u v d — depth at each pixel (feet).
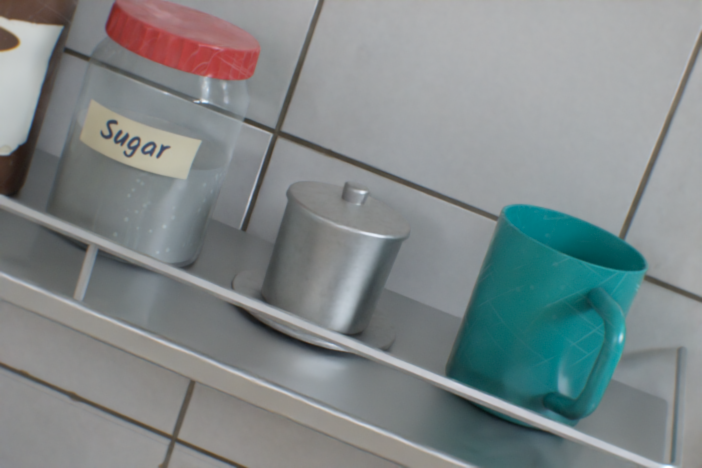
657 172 2.877
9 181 2.772
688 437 2.982
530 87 2.888
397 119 2.954
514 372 2.579
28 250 2.609
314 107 2.981
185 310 2.598
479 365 2.610
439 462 2.420
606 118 2.873
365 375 2.597
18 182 2.803
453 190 2.964
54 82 3.076
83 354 3.200
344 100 2.966
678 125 2.849
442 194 2.973
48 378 3.230
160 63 2.590
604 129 2.879
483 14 2.875
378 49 2.930
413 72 2.926
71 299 2.488
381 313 2.832
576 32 2.847
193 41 2.583
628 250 2.699
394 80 2.937
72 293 2.507
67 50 3.058
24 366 3.235
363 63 2.942
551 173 2.918
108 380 3.202
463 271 2.996
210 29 2.699
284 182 3.027
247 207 3.057
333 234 2.609
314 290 2.643
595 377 2.465
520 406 2.393
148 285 2.644
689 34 2.806
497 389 2.596
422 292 3.022
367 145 2.977
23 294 2.498
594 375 2.466
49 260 2.600
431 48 2.909
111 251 2.459
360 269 2.636
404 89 2.937
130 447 3.228
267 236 3.059
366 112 2.963
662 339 2.948
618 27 2.830
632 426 2.780
